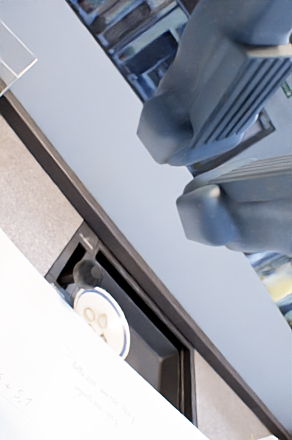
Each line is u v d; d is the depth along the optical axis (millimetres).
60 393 214
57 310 267
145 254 459
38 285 264
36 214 330
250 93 68
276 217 64
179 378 440
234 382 521
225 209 71
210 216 71
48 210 355
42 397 199
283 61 62
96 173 416
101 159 408
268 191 61
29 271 263
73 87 373
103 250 422
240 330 502
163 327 580
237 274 458
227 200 71
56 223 355
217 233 72
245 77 58
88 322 383
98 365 270
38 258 293
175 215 429
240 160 89
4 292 225
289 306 2573
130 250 436
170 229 439
